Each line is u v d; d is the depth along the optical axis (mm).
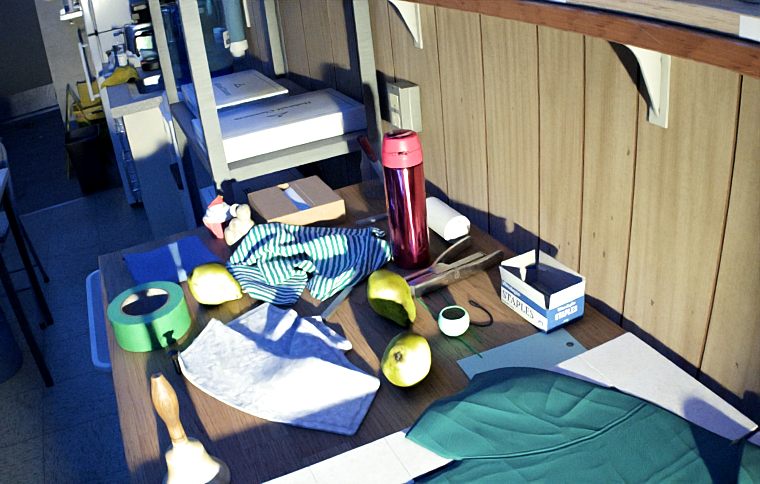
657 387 731
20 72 6537
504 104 1041
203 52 1270
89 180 4144
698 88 667
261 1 2232
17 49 6424
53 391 2317
